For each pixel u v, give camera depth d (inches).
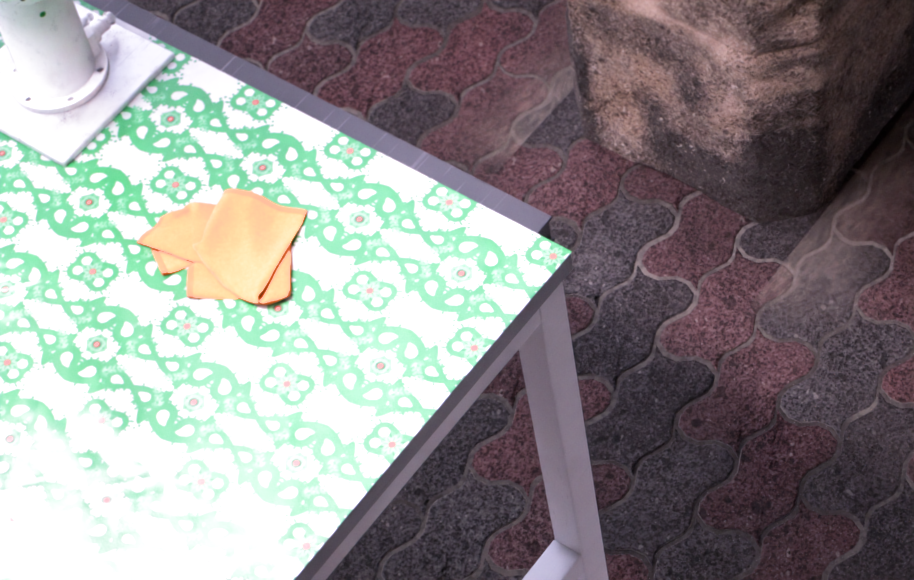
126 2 107.42
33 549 91.84
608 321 137.73
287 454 93.95
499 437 133.75
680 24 129.17
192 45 105.85
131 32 105.72
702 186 141.70
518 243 99.26
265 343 96.82
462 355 96.31
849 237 140.71
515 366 136.22
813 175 138.53
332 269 98.74
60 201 101.07
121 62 104.76
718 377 135.66
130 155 102.33
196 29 150.72
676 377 135.61
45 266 99.21
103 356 96.65
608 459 132.85
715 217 141.63
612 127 143.08
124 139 102.83
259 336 97.01
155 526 92.30
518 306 97.55
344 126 103.03
